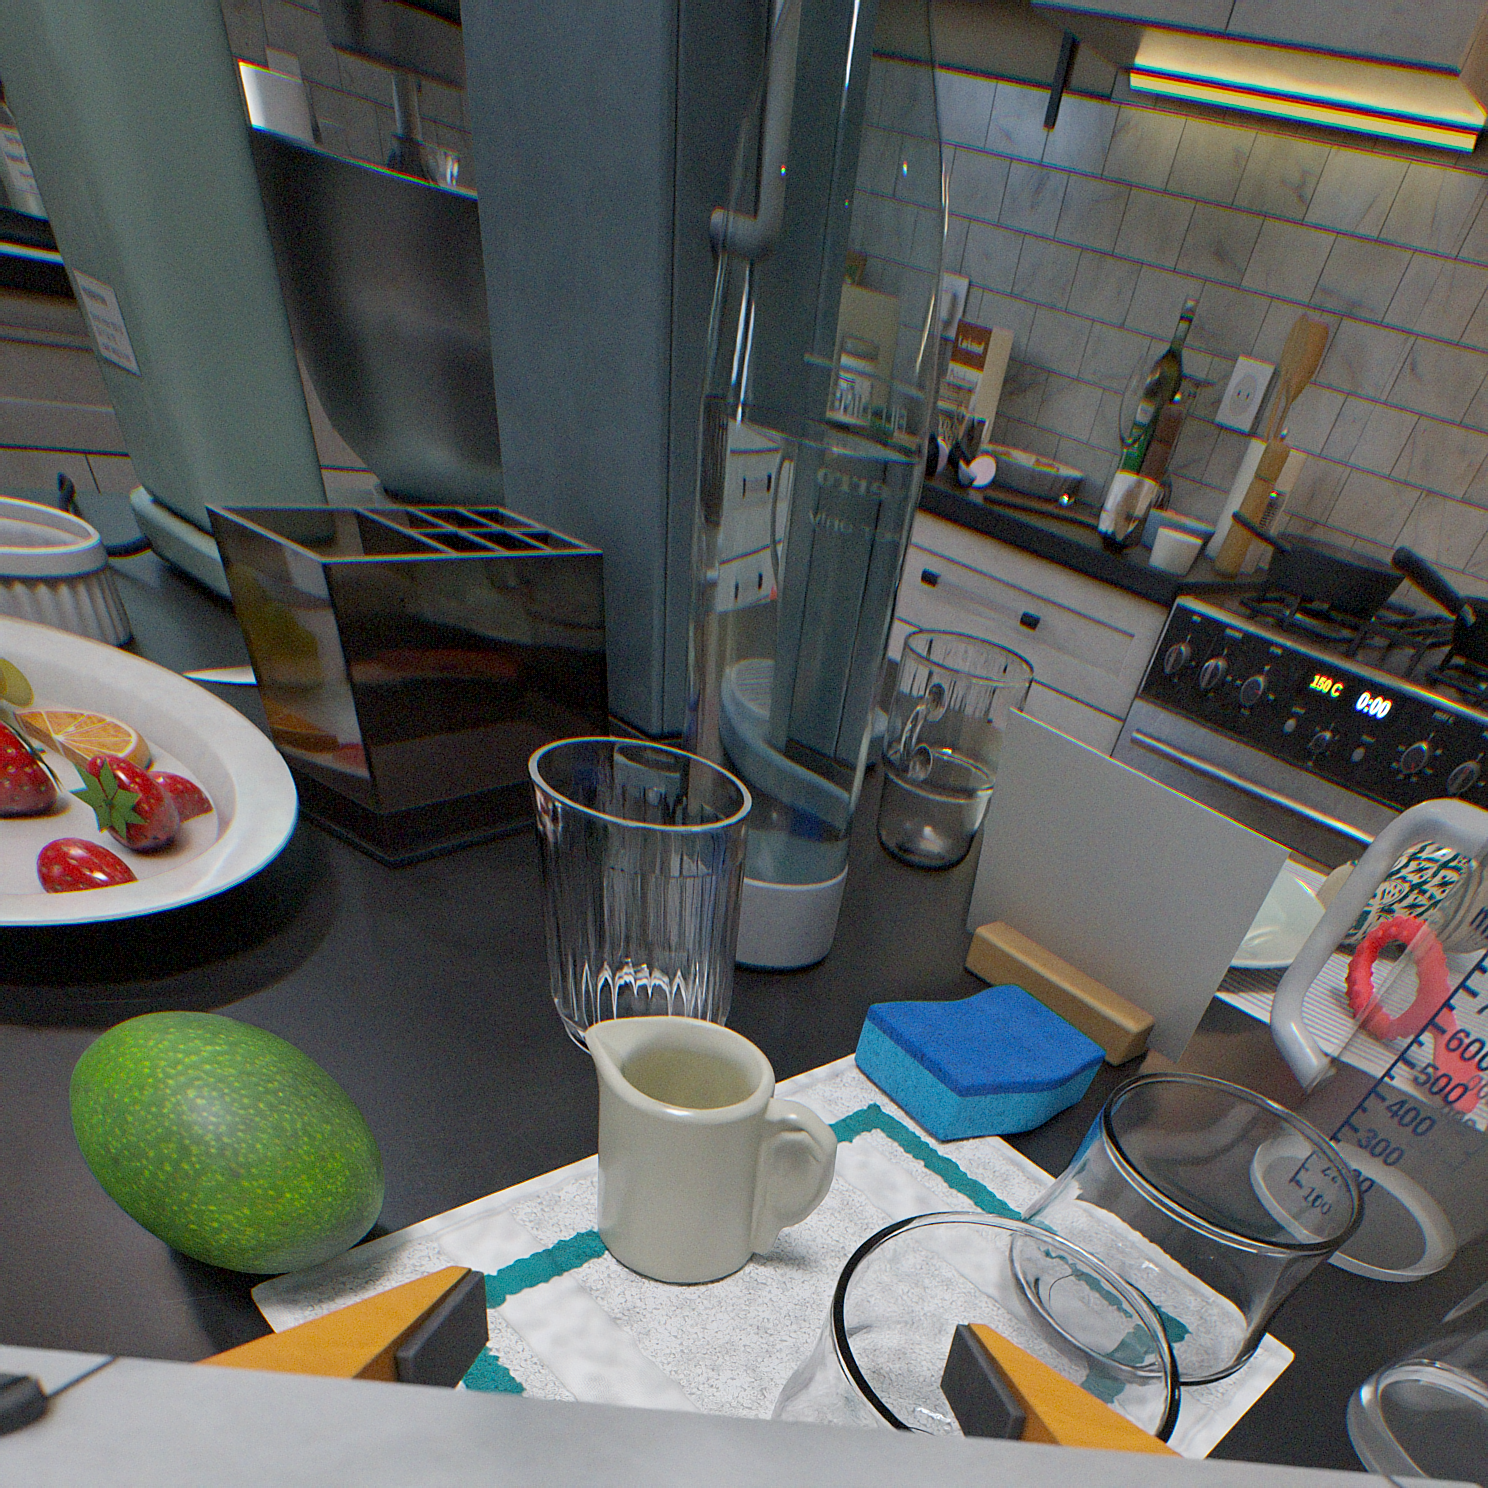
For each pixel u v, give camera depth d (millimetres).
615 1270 261
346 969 336
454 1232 259
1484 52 1132
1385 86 1228
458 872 397
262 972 325
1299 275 1485
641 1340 247
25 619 442
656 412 351
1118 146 1542
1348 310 1470
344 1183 210
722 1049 237
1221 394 1626
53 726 381
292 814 352
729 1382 243
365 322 501
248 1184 193
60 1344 216
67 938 315
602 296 340
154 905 296
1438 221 1362
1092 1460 58
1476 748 1269
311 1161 201
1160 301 1612
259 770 373
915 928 450
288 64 1621
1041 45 1542
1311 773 1439
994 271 1744
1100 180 1579
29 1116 260
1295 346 1425
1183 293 1587
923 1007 338
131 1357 218
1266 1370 287
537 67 311
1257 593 1603
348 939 348
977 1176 323
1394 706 1302
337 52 1656
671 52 284
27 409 1338
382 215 468
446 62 469
